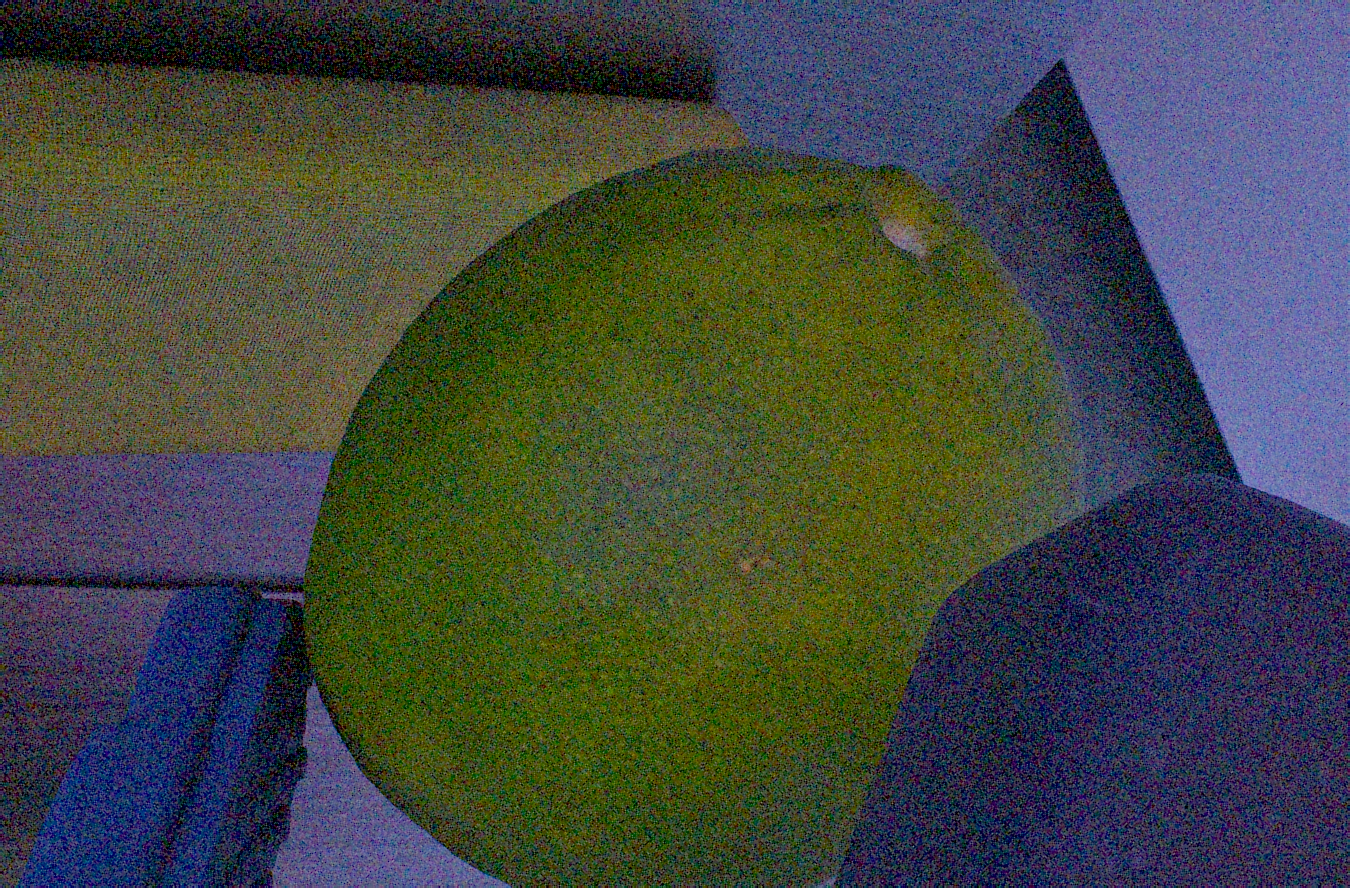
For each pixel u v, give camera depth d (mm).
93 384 299
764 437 146
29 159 260
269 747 163
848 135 331
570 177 292
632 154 297
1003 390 154
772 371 147
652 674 149
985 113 336
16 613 379
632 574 147
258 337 299
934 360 151
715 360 147
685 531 146
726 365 147
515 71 299
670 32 300
